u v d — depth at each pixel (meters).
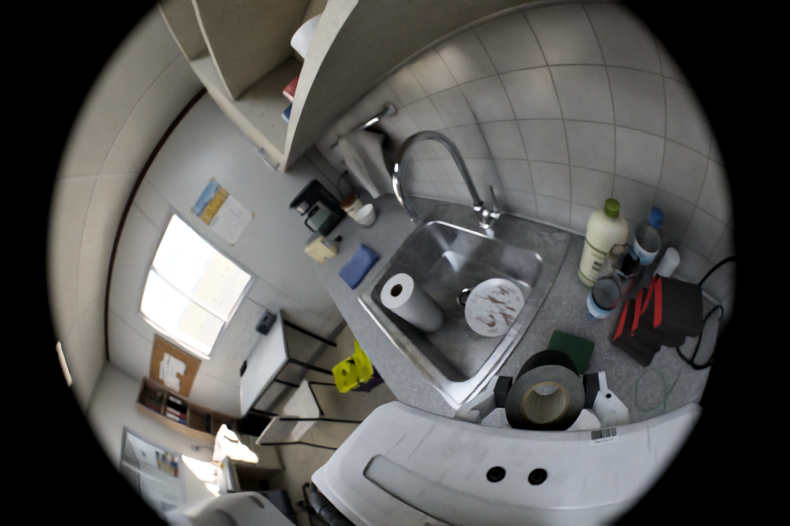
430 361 0.437
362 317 0.663
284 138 0.549
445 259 0.820
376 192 0.900
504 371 0.323
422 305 0.562
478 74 0.247
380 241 0.873
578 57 0.089
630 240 0.220
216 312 1.302
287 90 0.290
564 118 0.198
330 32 0.062
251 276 1.423
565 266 0.352
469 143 0.433
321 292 1.780
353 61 0.134
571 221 0.358
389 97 0.458
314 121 0.342
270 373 1.093
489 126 0.345
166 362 0.944
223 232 1.154
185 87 0.458
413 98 0.413
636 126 0.086
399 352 0.501
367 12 0.052
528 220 0.484
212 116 0.794
